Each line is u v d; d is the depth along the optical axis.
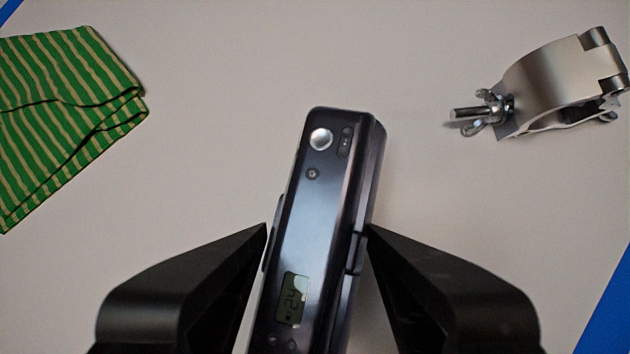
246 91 0.229
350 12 0.229
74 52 0.255
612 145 0.174
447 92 0.200
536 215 0.172
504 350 0.065
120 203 0.225
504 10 0.207
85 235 0.224
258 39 0.239
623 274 0.158
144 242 0.213
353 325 0.176
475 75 0.199
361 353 0.171
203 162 0.221
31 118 0.249
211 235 0.205
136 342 0.067
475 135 0.190
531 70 0.154
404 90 0.206
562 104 0.142
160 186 0.222
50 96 0.243
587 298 0.159
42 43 0.274
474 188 0.182
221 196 0.211
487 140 0.188
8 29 0.297
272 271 0.123
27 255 0.228
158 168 0.226
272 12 0.243
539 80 0.150
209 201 0.212
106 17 0.276
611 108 0.155
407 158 0.194
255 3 0.248
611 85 0.135
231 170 0.215
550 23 0.199
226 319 0.103
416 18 0.218
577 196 0.171
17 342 0.212
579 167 0.175
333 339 0.122
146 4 0.271
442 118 0.196
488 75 0.198
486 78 0.198
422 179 0.189
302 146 0.135
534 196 0.175
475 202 0.180
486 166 0.184
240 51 0.239
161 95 0.243
